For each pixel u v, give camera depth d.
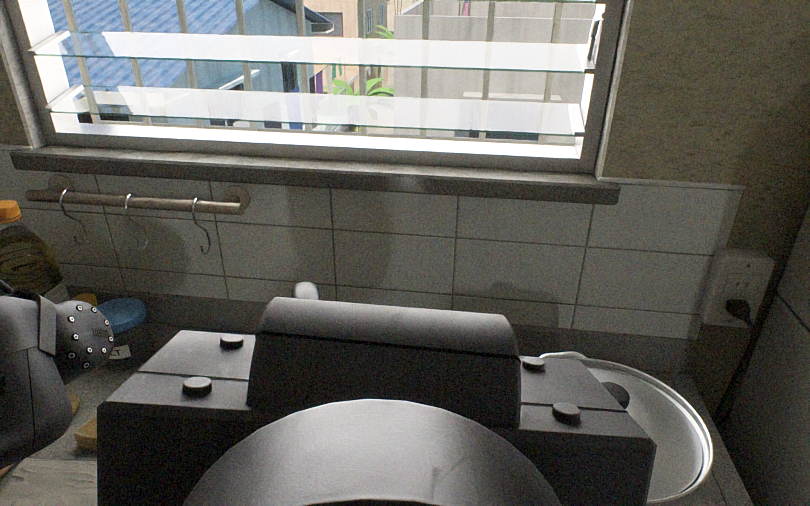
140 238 0.960
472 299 0.925
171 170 0.868
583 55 0.785
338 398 0.115
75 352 0.516
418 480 0.072
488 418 0.117
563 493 0.116
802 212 0.785
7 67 0.851
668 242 0.831
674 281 0.859
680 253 0.838
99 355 0.539
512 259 0.880
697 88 0.729
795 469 0.743
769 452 0.807
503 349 0.122
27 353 0.461
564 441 0.114
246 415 0.111
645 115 0.754
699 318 0.883
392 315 0.128
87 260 0.998
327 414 0.090
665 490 0.469
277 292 0.973
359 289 0.947
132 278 1.003
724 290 0.818
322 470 0.074
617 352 0.917
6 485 0.707
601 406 0.130
